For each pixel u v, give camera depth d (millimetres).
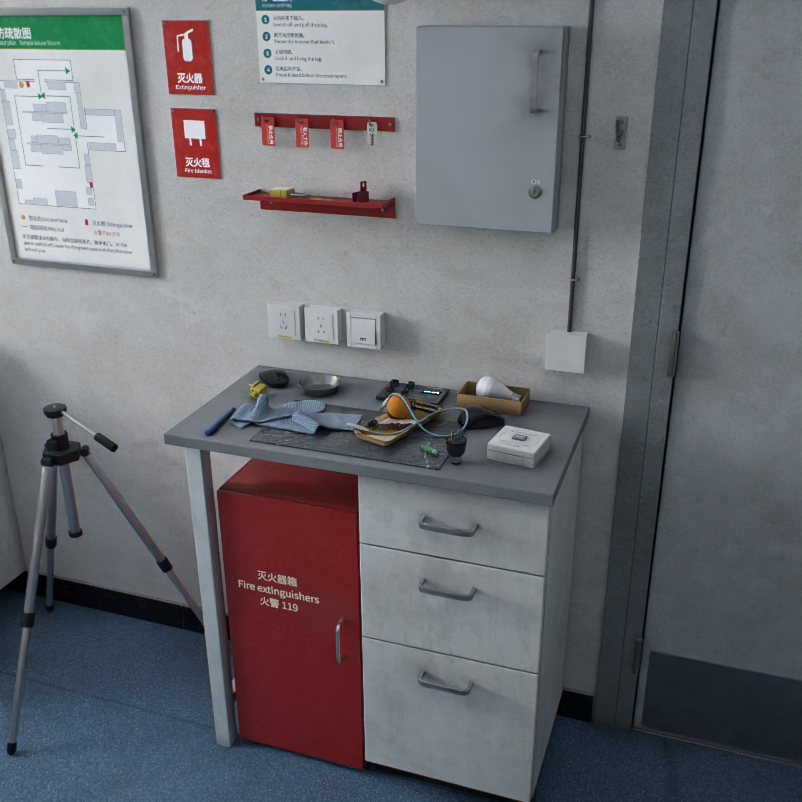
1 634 2802
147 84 2184
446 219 1993
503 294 2089
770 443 2016
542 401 2137
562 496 1930
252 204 2211
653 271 1947
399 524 1913
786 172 1803
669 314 1970
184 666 2663
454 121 1909
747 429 2021
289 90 2074
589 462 2175
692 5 1738
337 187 2124
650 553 2199
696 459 2085
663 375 2025
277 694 2267
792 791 2231
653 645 2305
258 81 2090
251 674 2271
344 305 2232
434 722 2086
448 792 2233
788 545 2090
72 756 2345
